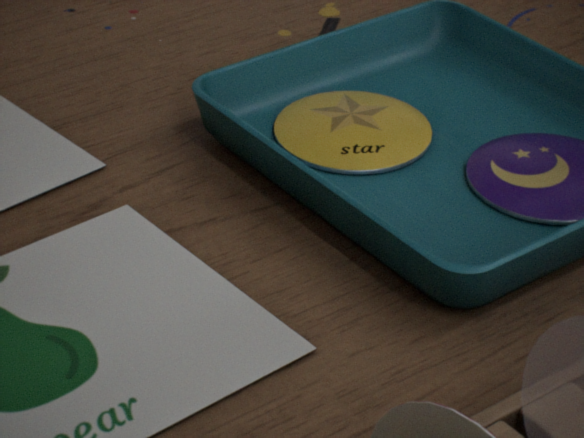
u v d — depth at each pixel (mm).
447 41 565
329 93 524
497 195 470
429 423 289
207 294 430
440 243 452
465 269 409
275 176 475
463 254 447
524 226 461
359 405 391
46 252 446
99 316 420
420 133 502
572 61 521
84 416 382
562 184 473
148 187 483
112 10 599
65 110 526
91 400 388
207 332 414
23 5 601
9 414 382
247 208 473
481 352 412
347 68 543
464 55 559
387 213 465
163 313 421
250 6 606
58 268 439
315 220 468
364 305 430
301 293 434
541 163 484
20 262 442
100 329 414
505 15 604
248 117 516
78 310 422
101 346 408
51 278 435
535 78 535
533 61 535
